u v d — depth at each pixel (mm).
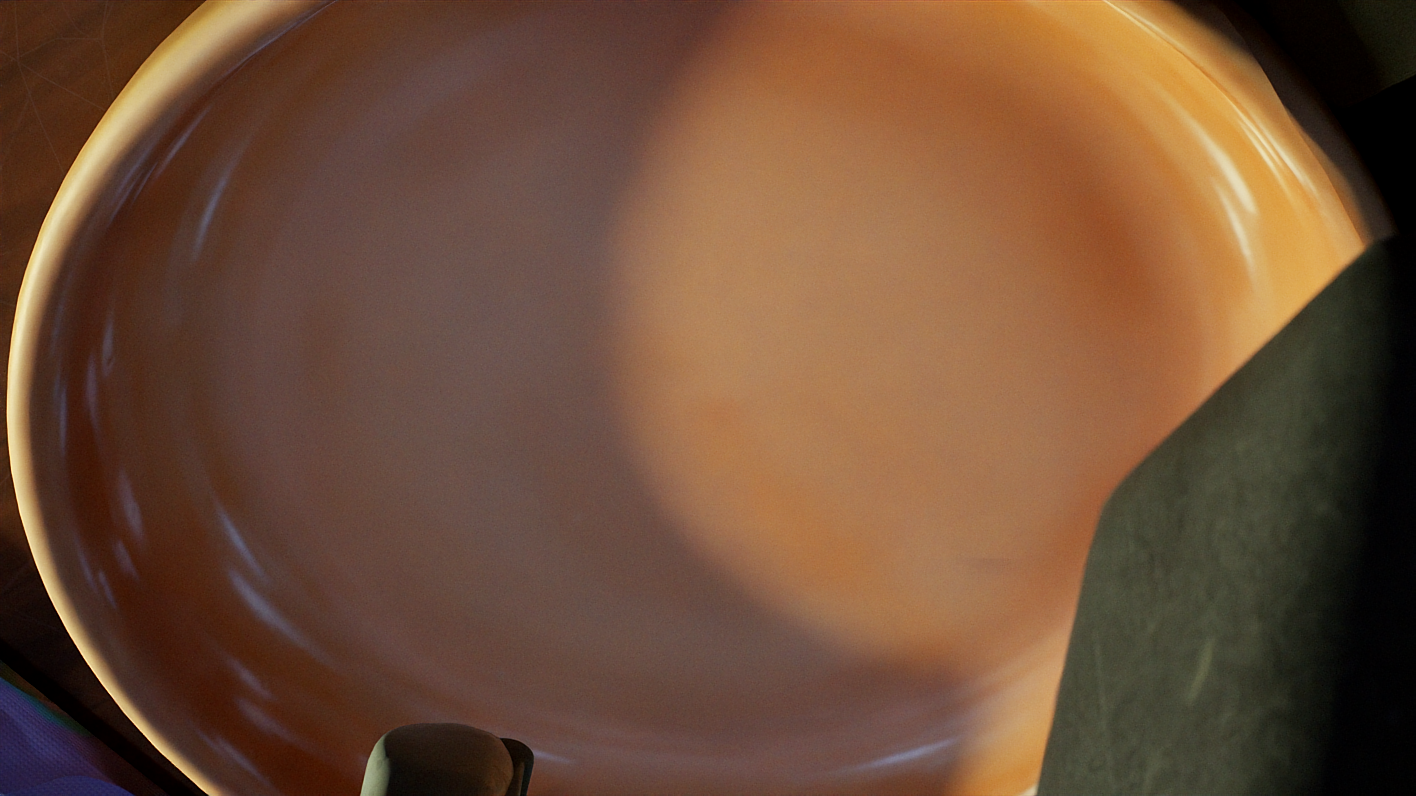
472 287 294
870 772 340
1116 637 76
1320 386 65
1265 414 68
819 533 315
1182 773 66
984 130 281
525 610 325
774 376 300
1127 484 81
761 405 302
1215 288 294
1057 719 80
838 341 297
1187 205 287
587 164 283
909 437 305
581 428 305
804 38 275
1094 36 271
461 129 282
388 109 281
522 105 280
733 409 303
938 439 306
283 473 313
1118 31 268
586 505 312
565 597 323
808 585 320
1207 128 276
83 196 263
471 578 322
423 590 324
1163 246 291
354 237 291
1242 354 299
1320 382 65
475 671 333
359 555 321
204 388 304
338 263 293
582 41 275
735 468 308
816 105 279
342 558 322
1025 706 333
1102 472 310
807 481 309
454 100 280
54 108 291
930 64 277
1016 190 285
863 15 273
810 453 307
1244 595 66
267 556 320
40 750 346
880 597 322
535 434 306
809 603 322
